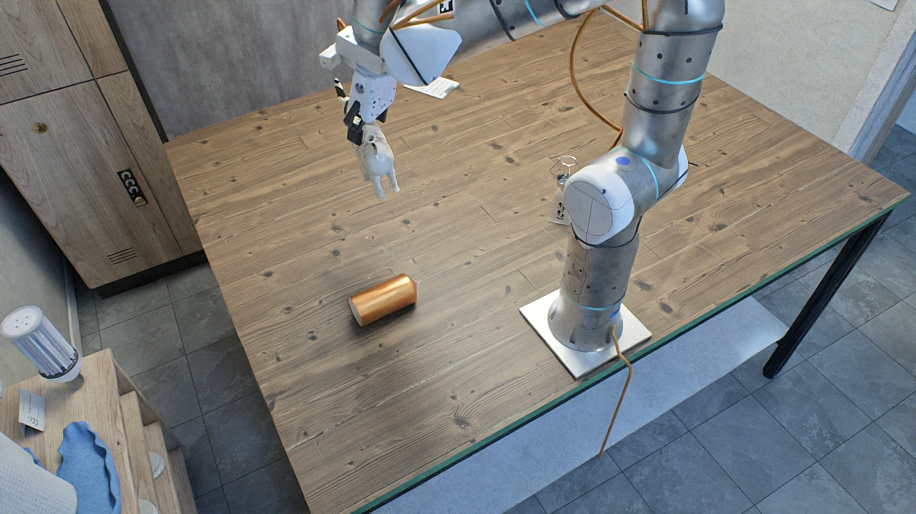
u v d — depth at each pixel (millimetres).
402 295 1256
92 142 2011
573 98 1856
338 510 1006
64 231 2170
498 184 1580
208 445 2055
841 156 1633
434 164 1644
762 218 1469
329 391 1164
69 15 1735
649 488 1918
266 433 2082
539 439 1797
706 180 1573
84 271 2319
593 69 1974
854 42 1943
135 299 2516
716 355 1984
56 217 2120
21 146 1906
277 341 1249
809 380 2173
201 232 1481
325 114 1827
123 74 1918
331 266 1392
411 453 1073
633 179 925
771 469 1949
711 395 2143
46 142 1937
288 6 1692
